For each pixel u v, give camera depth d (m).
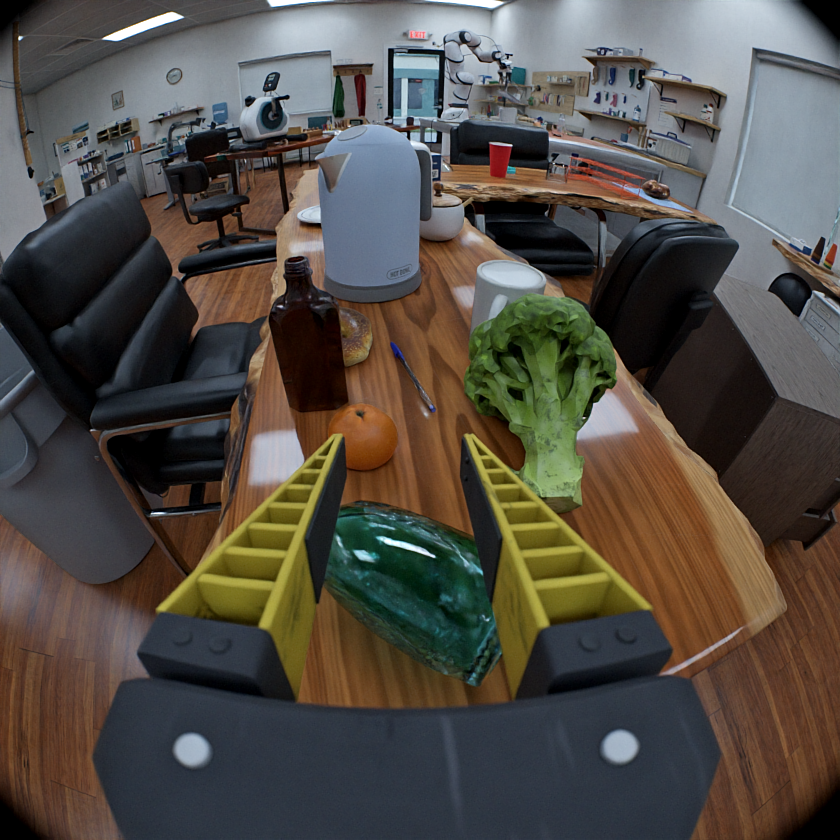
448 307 0.549
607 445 0.370
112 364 0.582
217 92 4.669
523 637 0.079
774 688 0.663
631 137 2.807
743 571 0.260
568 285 2.350
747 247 1.988
